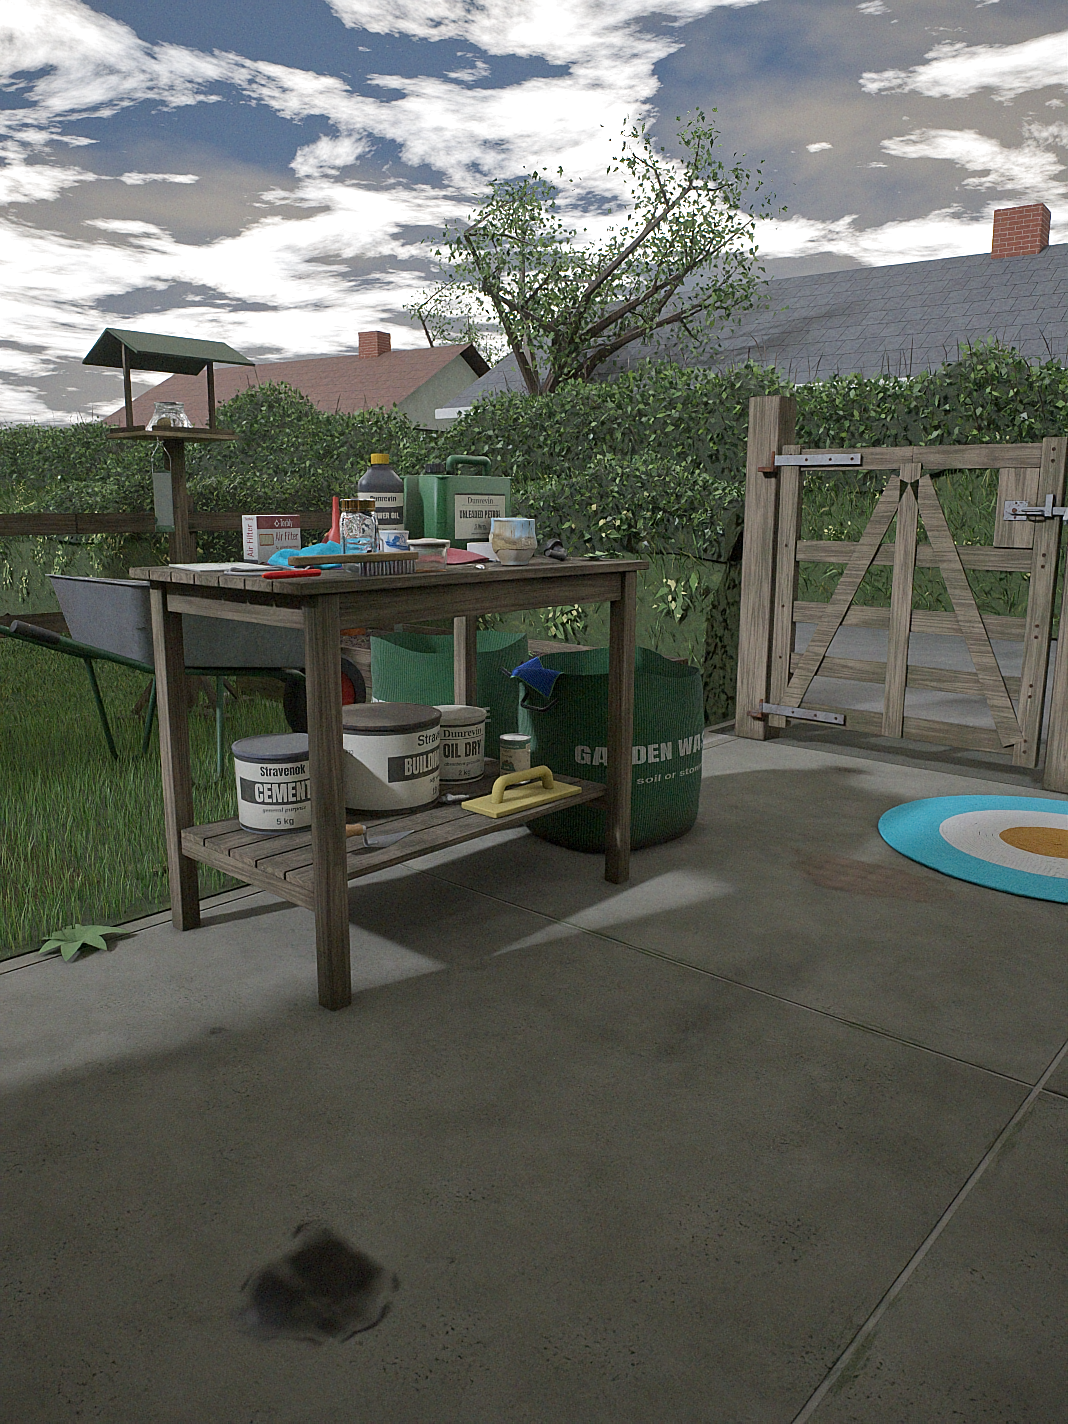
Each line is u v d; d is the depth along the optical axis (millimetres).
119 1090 1547
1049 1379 1031
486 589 1962
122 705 4286
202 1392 1014
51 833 2695
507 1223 1267
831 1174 1362
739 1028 1749
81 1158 1383
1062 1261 1198
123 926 2152
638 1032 1735
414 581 1797
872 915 2236
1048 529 3096
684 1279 1174
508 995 1864
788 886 2407
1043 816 2923
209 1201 1301
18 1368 1038
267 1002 1830
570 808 2622
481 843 2702
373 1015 1787
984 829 2803
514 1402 1008
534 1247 1225
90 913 2198
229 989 1878
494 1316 1118
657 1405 1005
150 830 2633
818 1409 1000
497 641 3411
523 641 3183
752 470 3763
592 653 3006
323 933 1780
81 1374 1033
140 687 4999
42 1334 1083
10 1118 1471
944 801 3072
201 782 3188
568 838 2647
